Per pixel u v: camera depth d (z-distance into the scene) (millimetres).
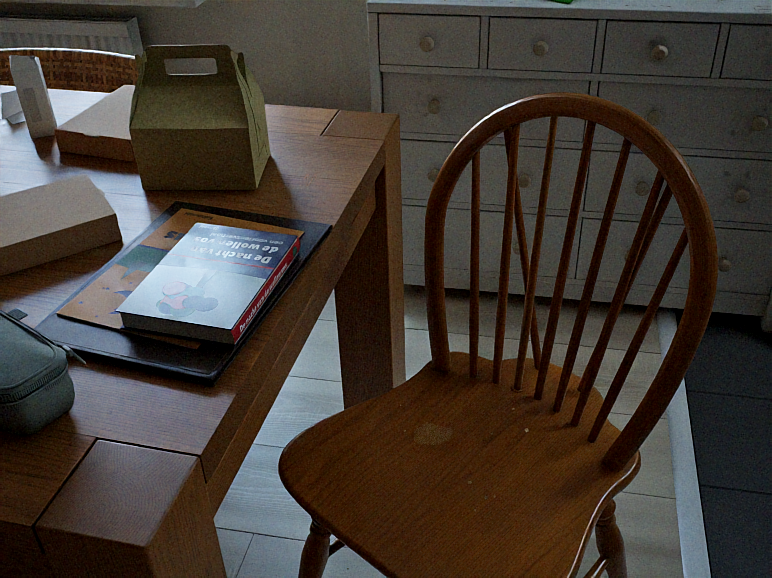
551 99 1110
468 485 1175
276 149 1383
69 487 787
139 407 875
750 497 1708
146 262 1081
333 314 2272
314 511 1148
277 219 1168
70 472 803
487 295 2322
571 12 1784
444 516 1129
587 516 1118
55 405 841
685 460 1789
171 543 775
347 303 1624
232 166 1246
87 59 1718
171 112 1225
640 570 1573
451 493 1162
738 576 1555
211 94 1233
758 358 2065
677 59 1797
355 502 1155
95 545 742
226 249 1050
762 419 1891
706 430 1868
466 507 1144
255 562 1615
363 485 1178
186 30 2710
